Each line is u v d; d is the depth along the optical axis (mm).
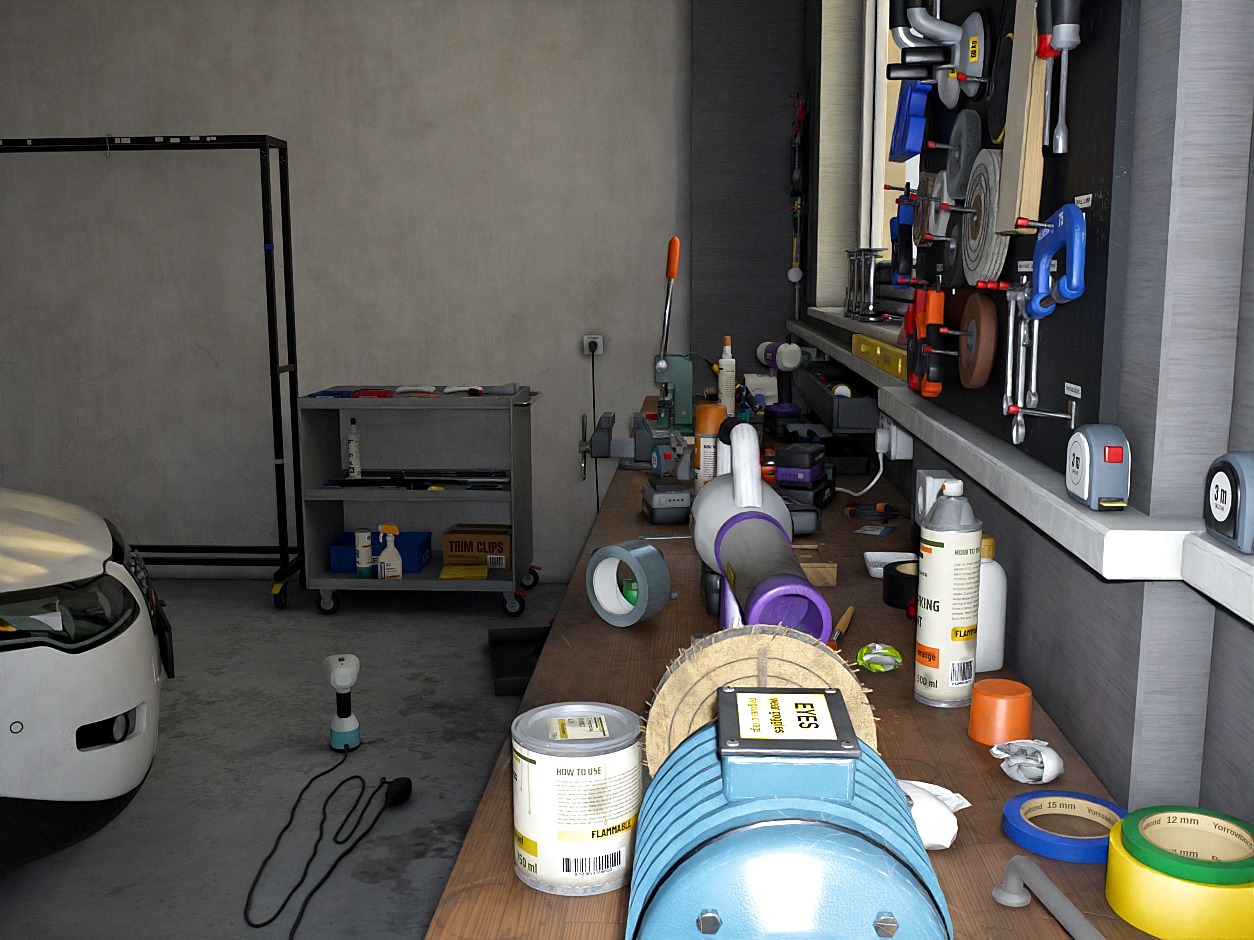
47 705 2415
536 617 5022
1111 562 959
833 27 4287
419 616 5039
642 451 2921
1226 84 947
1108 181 1070
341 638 4735
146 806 3233
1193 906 833
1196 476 999
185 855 2960
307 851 2984
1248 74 945
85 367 5527
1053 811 1051
